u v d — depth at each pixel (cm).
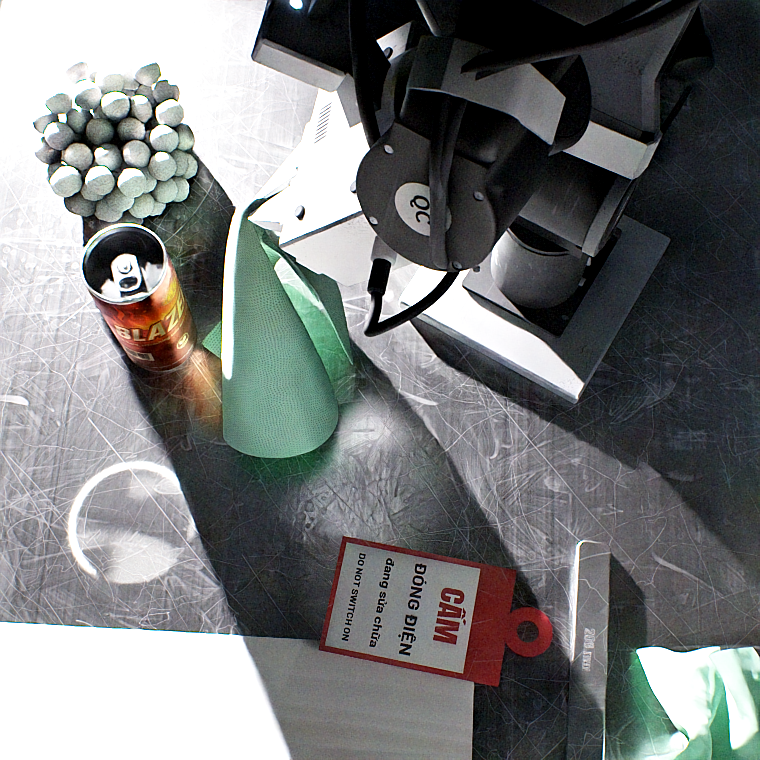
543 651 73.9
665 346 81.1
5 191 86.0
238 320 68.1
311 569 76.1
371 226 44.6
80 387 80.7
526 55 38.1
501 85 38.9
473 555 76.3
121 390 80.5
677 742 72.1
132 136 80.0
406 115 40.1
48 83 89.1
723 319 81.7
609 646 74.2
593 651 73.3
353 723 72.6
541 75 40.5
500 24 42.1
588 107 47.4
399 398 80.1
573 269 75.5
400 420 79.5
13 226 85.0
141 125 80.3
